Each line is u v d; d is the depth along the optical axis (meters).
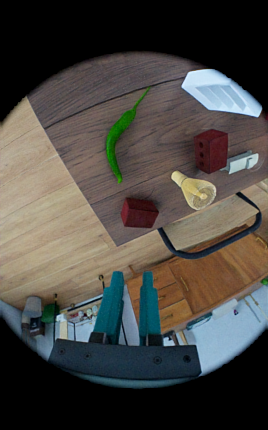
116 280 0.149
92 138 0.255
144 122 0.263
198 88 0.218
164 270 1.582
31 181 0.913
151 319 0.110
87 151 0.265
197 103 0.264
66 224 1.194
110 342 0.104
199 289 1.345
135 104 0.229
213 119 0.292
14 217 1.016
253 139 0.350
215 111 0.282
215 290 1.292
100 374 0.068
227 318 1.424
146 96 0.236
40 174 0.907
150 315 0.113
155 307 0.120
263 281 1.194
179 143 0.306
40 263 1.366
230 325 1.367
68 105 0.212
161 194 0.375
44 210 1.063
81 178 0.292
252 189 1.629
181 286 1.417
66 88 0.196
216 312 1.241
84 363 0.074
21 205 0.983
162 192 0.372
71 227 1.226
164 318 1.253
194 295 1.321
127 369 0.072
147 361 0.076
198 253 0.441
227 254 1.517
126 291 1.977
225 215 0.525
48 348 1.654
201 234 0.495
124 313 1.790
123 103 0.234
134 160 0.302
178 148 0.313
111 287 0.140
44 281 1.542
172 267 1.585
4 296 1.515
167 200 0.393
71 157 0.263
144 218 0.340
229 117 0.297
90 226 1.278
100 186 0.315
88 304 1.539
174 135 0.293
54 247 1.300
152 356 0.078
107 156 0.271
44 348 1.658
